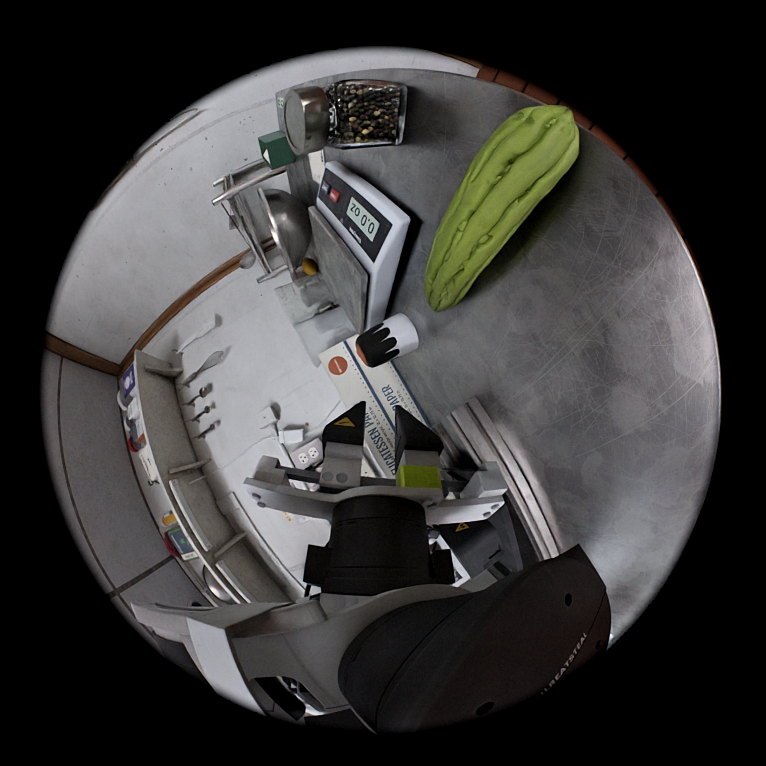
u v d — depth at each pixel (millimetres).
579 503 110
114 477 347
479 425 205
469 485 127
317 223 214
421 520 95
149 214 202
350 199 161
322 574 70
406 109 51
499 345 145
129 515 339
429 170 92
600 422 81
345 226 189
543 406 127
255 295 739
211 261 637
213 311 708
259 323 724
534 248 76
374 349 256
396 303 271
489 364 168
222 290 727
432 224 131
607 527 75
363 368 410
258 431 666
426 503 99
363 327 321
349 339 416
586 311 67
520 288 101
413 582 62
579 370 87
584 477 102
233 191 297
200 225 439
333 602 56
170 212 279
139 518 398
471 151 58
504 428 188
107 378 461
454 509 110
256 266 759
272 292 749
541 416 133
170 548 351
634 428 55
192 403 643
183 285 618
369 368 411
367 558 71
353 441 127
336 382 398
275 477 114
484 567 193
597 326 64
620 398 63
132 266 299
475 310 150
